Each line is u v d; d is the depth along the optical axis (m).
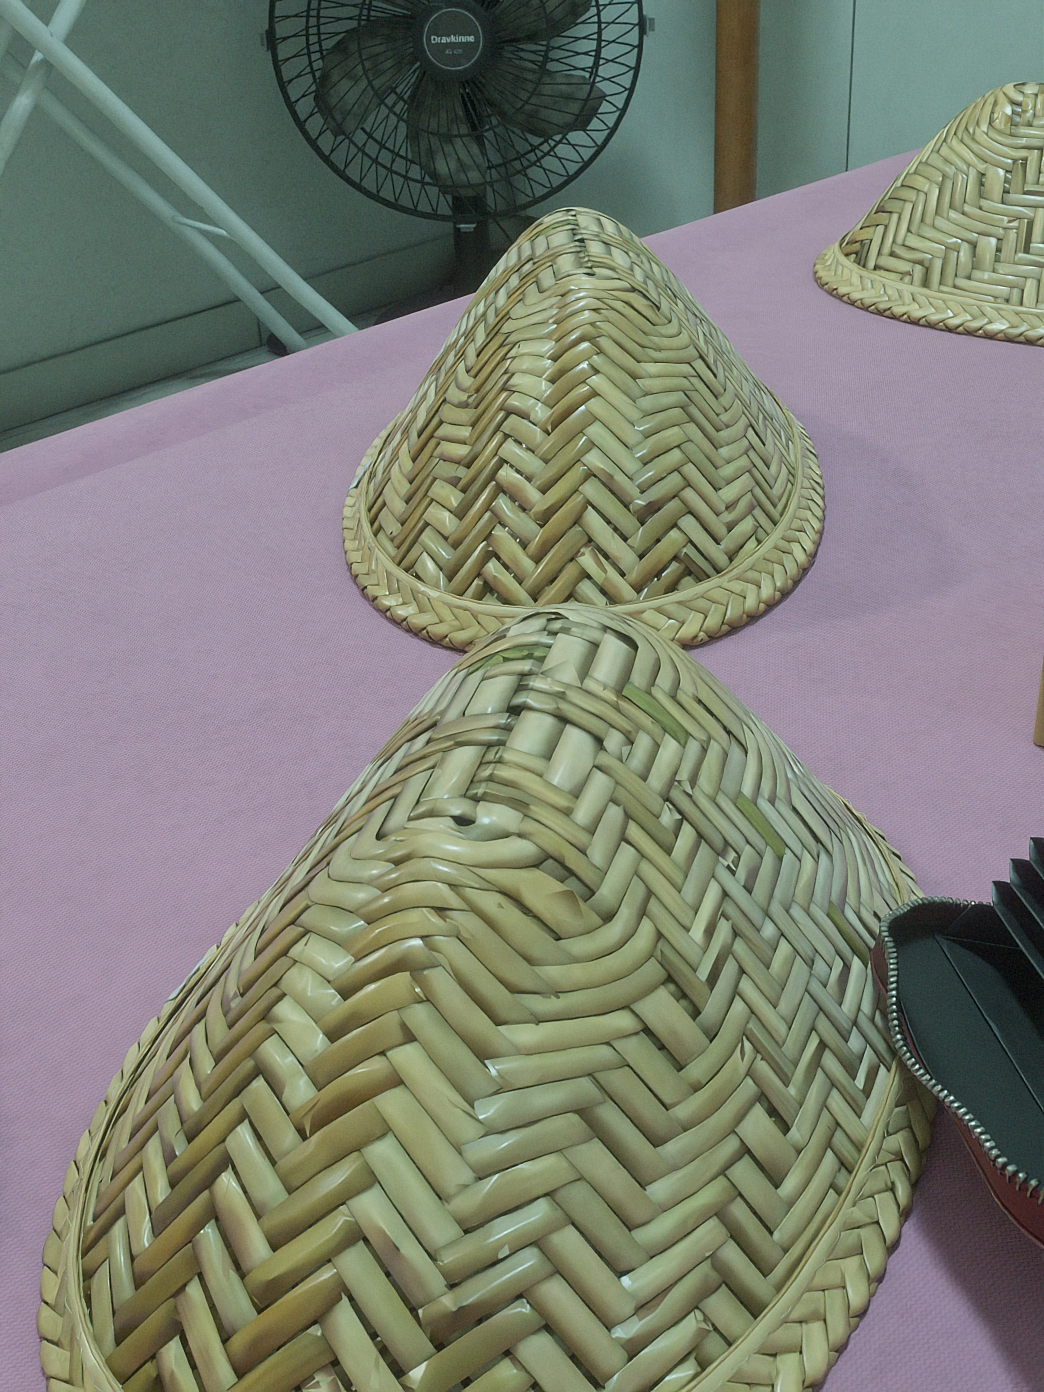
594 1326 0.312
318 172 2.316
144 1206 0.336
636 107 2.320
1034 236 0.816
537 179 2.508
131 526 0.679
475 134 2.067
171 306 2.229
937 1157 0.381
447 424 0.614
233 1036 0.334
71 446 0.736
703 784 0.380
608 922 0.331
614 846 0.344
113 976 0.446
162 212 2.015
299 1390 0.336
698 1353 0.323
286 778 0.522
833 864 0.411
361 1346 0.305
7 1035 0.428
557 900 0.326
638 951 0.334
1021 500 0.667
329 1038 0.317
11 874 0.485
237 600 0.622
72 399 2.166
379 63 2.034
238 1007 0.339
